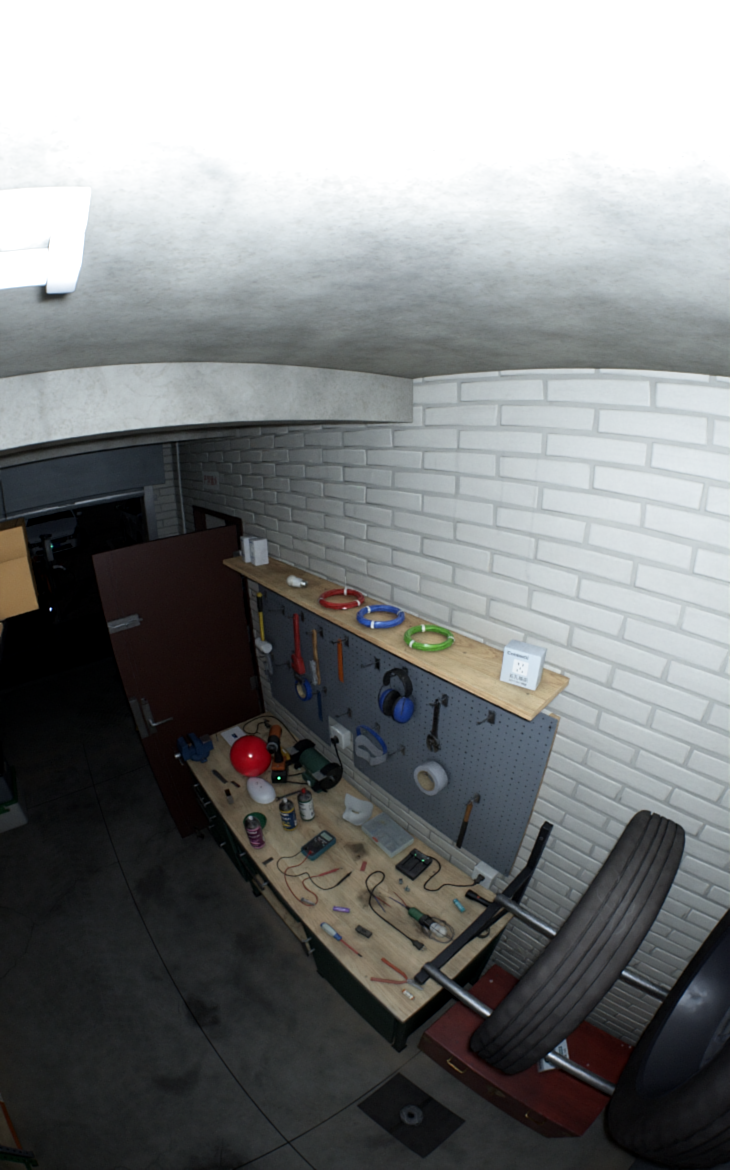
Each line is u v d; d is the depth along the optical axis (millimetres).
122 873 2030
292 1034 1261
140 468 2568
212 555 2160
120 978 1358
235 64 75
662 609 766
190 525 2921
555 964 442
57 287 174
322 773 1791
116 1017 1132
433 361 846
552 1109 640
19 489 2020
